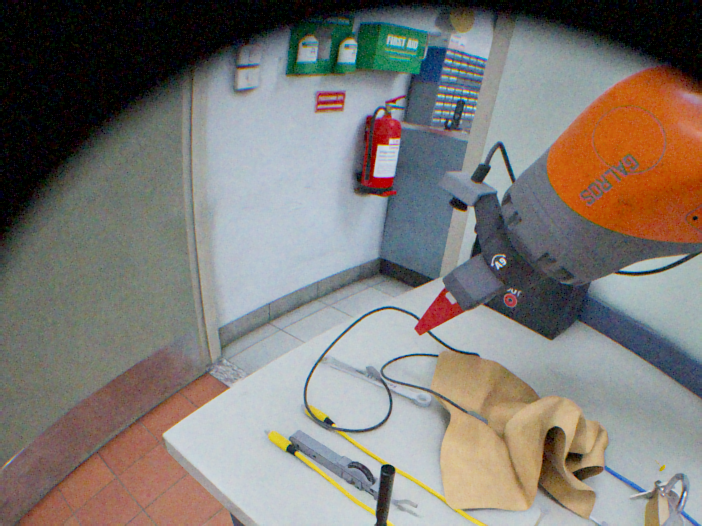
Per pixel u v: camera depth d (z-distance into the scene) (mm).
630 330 631
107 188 766
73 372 1069
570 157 210
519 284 325
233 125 1003
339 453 434
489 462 455
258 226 1448
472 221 675
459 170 1605
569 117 449
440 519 410
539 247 269
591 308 648
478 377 470
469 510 421
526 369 563
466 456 448
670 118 150
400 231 2010
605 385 579
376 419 467
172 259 1148
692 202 184
